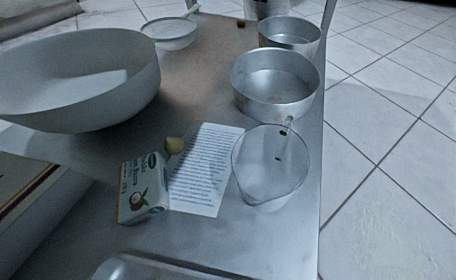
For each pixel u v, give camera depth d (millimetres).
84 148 334
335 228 481
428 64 1121
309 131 401
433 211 530
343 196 539
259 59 510
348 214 507
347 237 469
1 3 883
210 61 556
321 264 428
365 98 853
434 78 1018
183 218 272
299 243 262
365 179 581
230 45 631
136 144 348
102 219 263
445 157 662
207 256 244
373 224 495
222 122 400
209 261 241
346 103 819
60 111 250
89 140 346
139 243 248
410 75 1020
